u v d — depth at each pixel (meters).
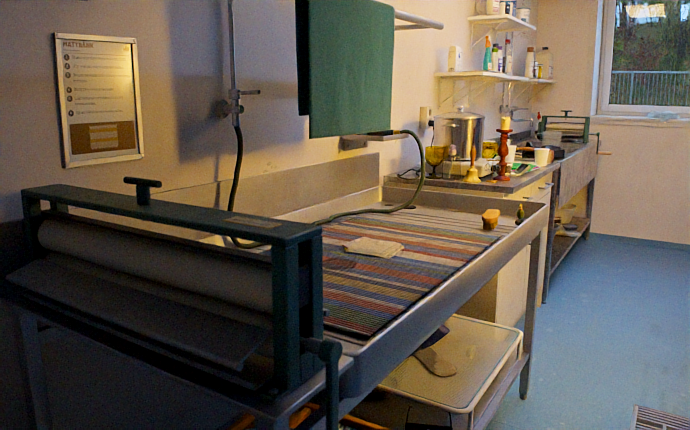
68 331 0.968
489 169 2.477
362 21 1.639
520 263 2.666
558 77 4.710
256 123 1.761
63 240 1.044
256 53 1.725
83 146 1.256
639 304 3.275
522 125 4.663
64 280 0.998
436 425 1.643
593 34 4.480
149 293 0.928
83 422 1.331
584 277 3.780
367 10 1.658
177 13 1.444
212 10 1.548
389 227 1.970
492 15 3.176
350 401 0.923
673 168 4.337
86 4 1.219
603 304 3.287
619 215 4.632
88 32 1.233
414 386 1.759
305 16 1.467
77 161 1.242
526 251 2.753
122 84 1.325
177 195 1.498
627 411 2.151
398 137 2.205
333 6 1.501
